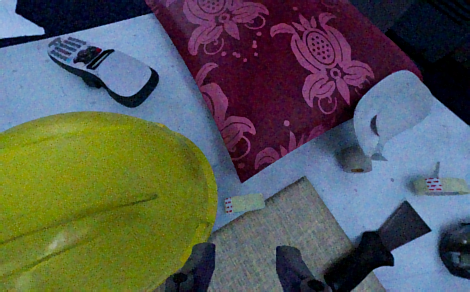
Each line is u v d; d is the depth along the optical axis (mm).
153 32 409
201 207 212
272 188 314
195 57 311
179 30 330
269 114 271
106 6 1483
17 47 357
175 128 333
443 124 403
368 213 316
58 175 127
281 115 273
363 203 321
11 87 328
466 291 290
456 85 1585
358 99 305
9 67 341
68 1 1455
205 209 227
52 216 121
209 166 267
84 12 1435
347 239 296
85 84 345
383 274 285
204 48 308
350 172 334
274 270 269
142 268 150
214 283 256
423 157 368
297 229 293
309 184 322
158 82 364
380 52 330
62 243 118
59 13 1403
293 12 315
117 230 134
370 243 282
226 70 291
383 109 335
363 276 262
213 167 316
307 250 283
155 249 155
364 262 268
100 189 133
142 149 163
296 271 92
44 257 115
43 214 121
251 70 283
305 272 92
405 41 1462
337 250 288
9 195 118
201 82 306
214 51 303
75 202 125
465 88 1582
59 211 123
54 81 341
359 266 265
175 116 342
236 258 269
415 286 284
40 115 315
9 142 135
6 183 120
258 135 265
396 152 366
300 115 278
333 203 316
